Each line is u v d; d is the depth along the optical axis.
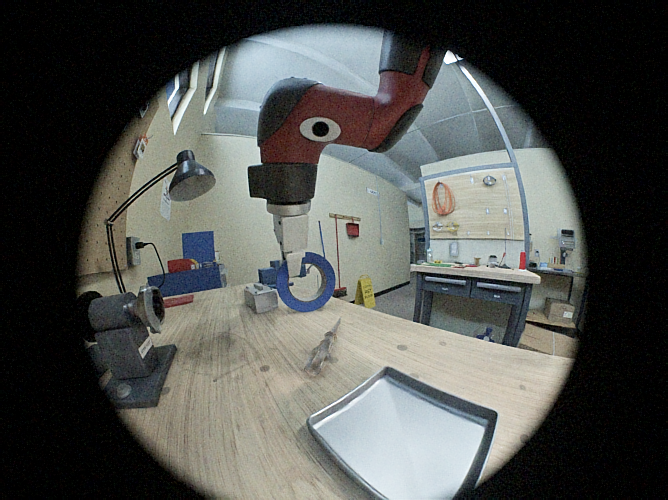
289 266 0.264
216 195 1.358
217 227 1.435
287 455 0.055
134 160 0.181
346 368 0.147
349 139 0.154
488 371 0.092
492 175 0.687
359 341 0.198
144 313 0.078
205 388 0.100
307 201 0.216
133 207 0.282
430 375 0.117
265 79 0.980
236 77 0.768
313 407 0.099
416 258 5.043
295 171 0.161
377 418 0.082
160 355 0.111
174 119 0.376
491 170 0.685
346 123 0.128
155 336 0.164
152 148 0.278
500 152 1.071
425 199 1.269
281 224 0.203
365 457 0.053
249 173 0.174
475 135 1.706
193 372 0.116
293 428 0.078
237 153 1.380
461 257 1.102
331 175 2.282
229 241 1.545
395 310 2.460
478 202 0.863
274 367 0.149
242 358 0.159
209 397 0.091
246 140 1.395
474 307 1.038
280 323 0.263
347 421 0.083
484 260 0.933
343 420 0.084
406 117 0.116
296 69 0.905
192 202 1.199
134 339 0.070
